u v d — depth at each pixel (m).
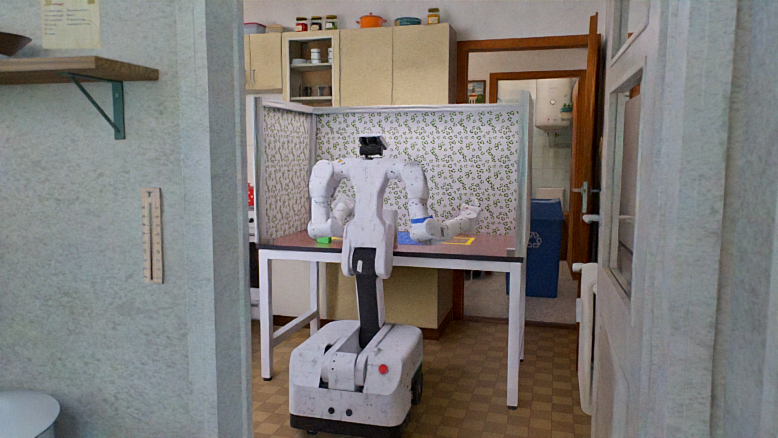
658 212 1.032
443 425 2.702
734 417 0.899
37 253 1.310
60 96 1.249
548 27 4.021
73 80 1.095
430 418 2.773
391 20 4.315
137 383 1.272
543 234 5.023
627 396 1.261
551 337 4.002
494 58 5.806
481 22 4.140
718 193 0.911
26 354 1.349
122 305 1.261
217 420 1.211
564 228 6.824
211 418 1.214
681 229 0.931
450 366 3.448
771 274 0.731
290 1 4.517
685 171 0.921
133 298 1.252
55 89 1.251
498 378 3.268
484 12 4.127
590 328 2.446
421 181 2.660
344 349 2.709
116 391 1.290
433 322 3.841
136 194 1.222
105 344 1.285
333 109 3.699
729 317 0.936
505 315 4.539
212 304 1.185
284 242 3.198
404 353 2.566
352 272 2.796
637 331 1.182
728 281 0.931
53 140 1.266
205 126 1.147
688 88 0.908
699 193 0.919
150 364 1.257
